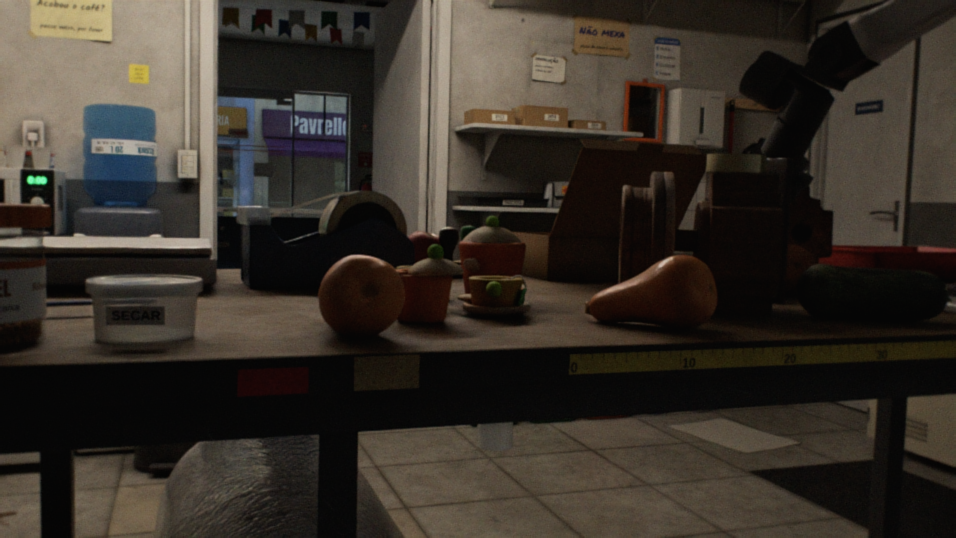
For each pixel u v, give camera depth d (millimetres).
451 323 769
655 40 4259
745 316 875
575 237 1241
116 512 2669
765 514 2795
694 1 4313
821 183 4516
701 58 4354
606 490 2992
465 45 3945
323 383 597
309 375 594
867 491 3044
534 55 4056
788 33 4512
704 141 4235
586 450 3479
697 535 2600
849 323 841
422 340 670
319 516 650
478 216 4036
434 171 3949
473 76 3970
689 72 4339
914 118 3919
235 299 910
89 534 2491
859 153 4289
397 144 4407
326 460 648
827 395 786
